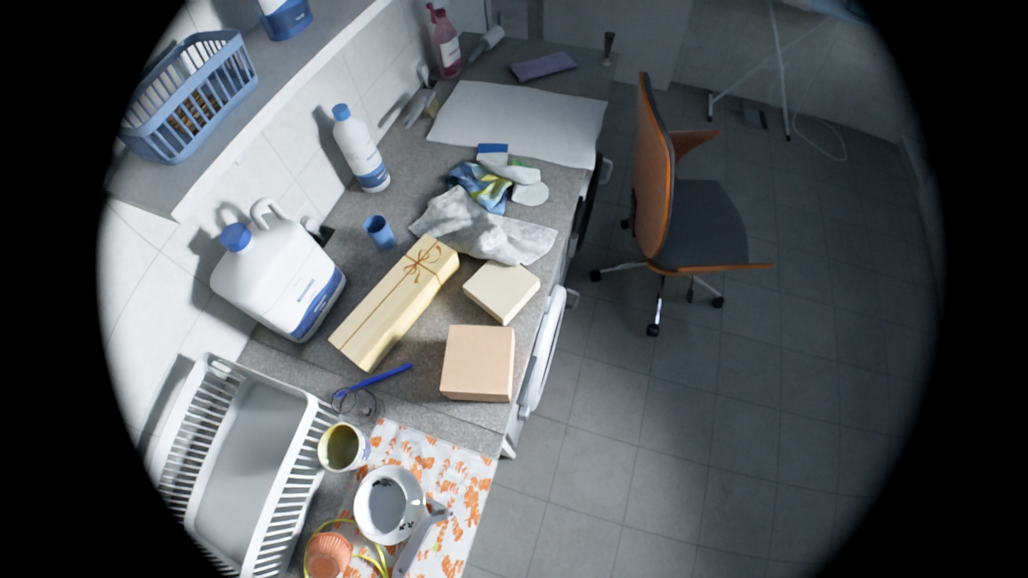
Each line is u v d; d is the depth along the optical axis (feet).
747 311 5.729
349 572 1.865
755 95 8.277
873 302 5.706
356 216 3.126
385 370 2.462
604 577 4.074
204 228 2.066
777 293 5.866
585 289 6.006
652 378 5.269
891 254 6.169
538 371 3.396
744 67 7.836
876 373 5.104
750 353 5.390
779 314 5.681
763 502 4.377
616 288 6.000
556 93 3.850
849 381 5.082
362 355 2.300
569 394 5.194
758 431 4.831
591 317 5.762
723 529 4.258
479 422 2.286
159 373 1.917
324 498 2.068
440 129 3.620
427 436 2.246
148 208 1.294
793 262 6.148
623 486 4.587
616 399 5.141
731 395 5.098
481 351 2.223
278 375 2.451
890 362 5.168
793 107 8.155
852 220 6.574
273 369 2.472
